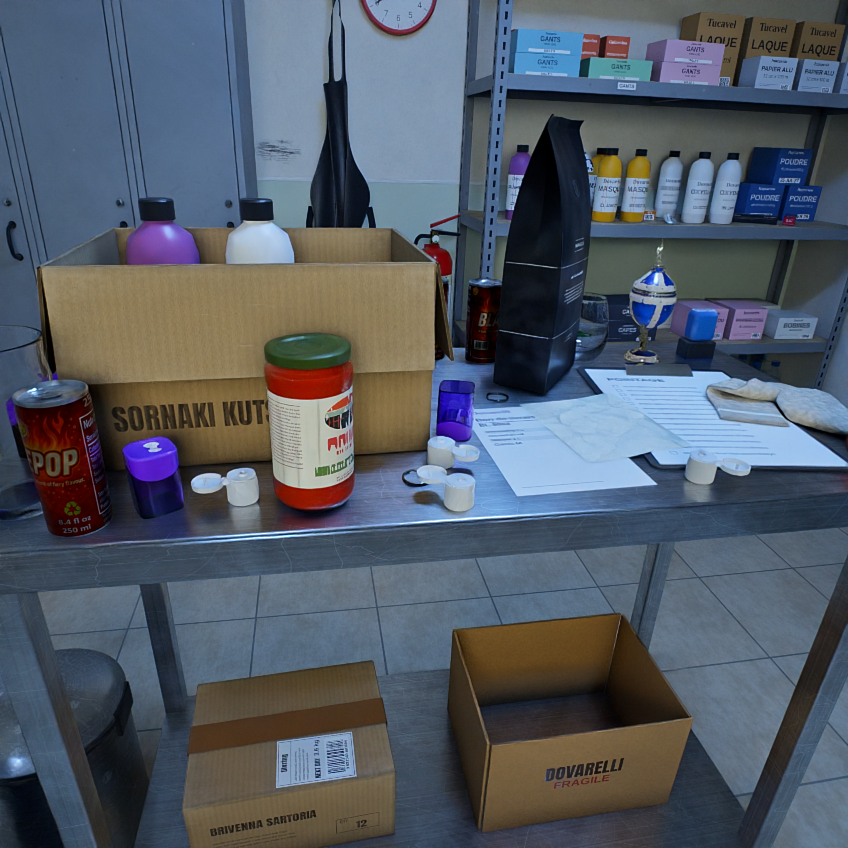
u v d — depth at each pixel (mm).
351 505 565
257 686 1029
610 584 1841
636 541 594
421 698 1199
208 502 563
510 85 1834
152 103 1659
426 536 550
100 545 501
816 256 2558
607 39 2062
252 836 889
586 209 821
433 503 573
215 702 997
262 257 702
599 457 663
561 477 624
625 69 1919
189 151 1721
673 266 2602
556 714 1173
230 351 566
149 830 950
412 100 2179
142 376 556
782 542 2063
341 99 2079
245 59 1929
